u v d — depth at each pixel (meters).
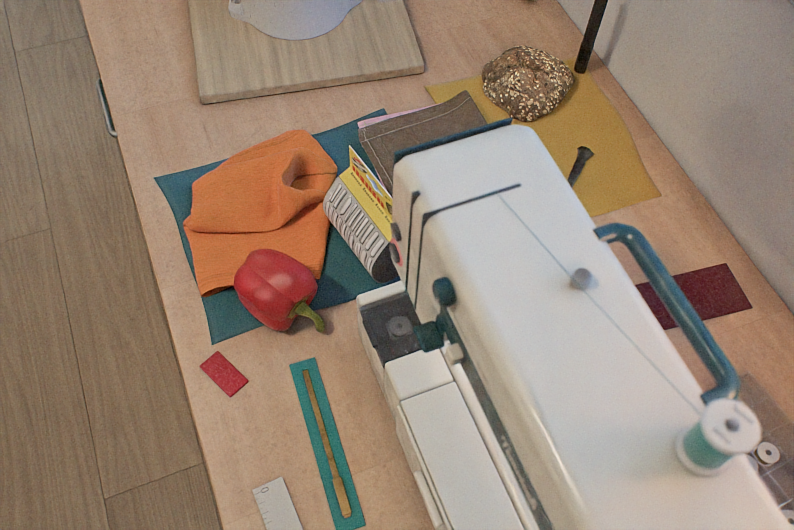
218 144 0.941
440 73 1.012
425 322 0.626
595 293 0.492
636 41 0.959
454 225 0.518
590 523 0.419
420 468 0.662
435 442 0.661
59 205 1.801
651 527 0.416
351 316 0.819
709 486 0.429
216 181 0.882
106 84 0.989
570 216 0.524
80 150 1.889
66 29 2.109
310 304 0.825
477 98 0.988
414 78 1.006
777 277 0.850
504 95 0.970
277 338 0.804
